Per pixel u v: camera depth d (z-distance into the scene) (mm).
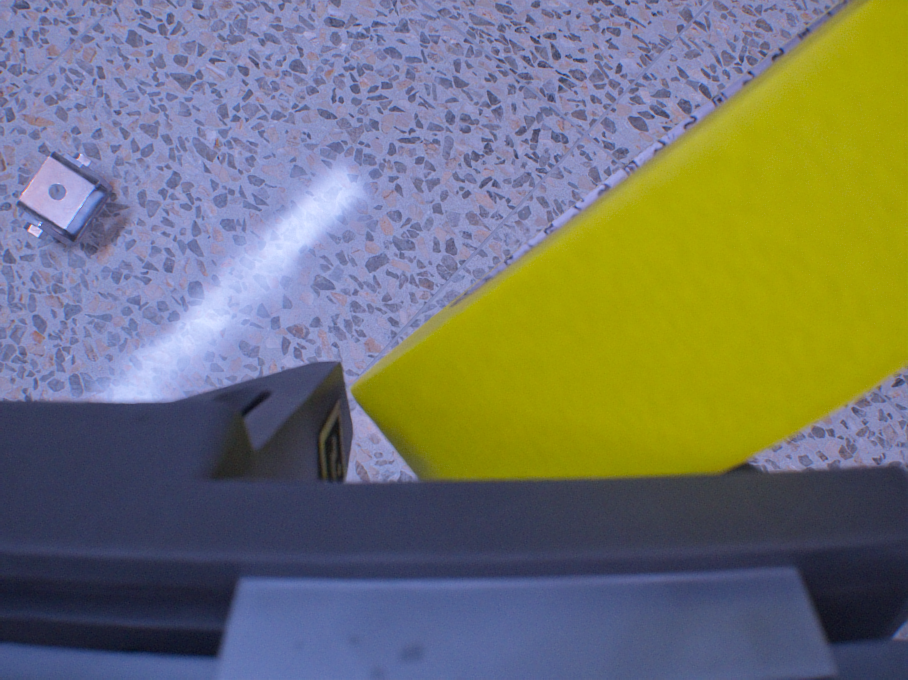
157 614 50
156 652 53
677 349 51
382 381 73
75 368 404
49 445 52
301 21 460
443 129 451
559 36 472
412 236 436
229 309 418
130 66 445
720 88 473
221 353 413
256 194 434
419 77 458
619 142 459
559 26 473
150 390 405
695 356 51
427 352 64
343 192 438
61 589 52
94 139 433
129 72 444
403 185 442
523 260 64
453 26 467
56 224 381
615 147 458
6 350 403
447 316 74
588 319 53
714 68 476
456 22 468
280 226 431
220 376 410
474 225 440
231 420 55
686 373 51
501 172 448
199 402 56
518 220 443
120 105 439
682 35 480
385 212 437
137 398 404
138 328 412
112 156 432
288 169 439
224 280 422
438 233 437
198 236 426
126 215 425
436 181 444
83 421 54
